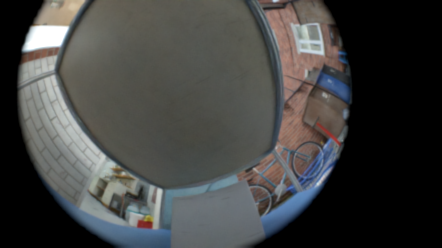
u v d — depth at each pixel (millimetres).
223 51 253
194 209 140
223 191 166
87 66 250
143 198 1192
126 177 1829
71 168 160
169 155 408
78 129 382
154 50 250
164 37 238
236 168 514
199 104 310
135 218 396
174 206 166
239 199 116
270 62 257
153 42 242
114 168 2264
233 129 356
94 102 306
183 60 262
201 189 692
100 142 405
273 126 375
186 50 253
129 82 281
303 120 780
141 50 248
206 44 246
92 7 155
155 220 357
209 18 217
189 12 211
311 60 1184
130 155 425
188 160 426
